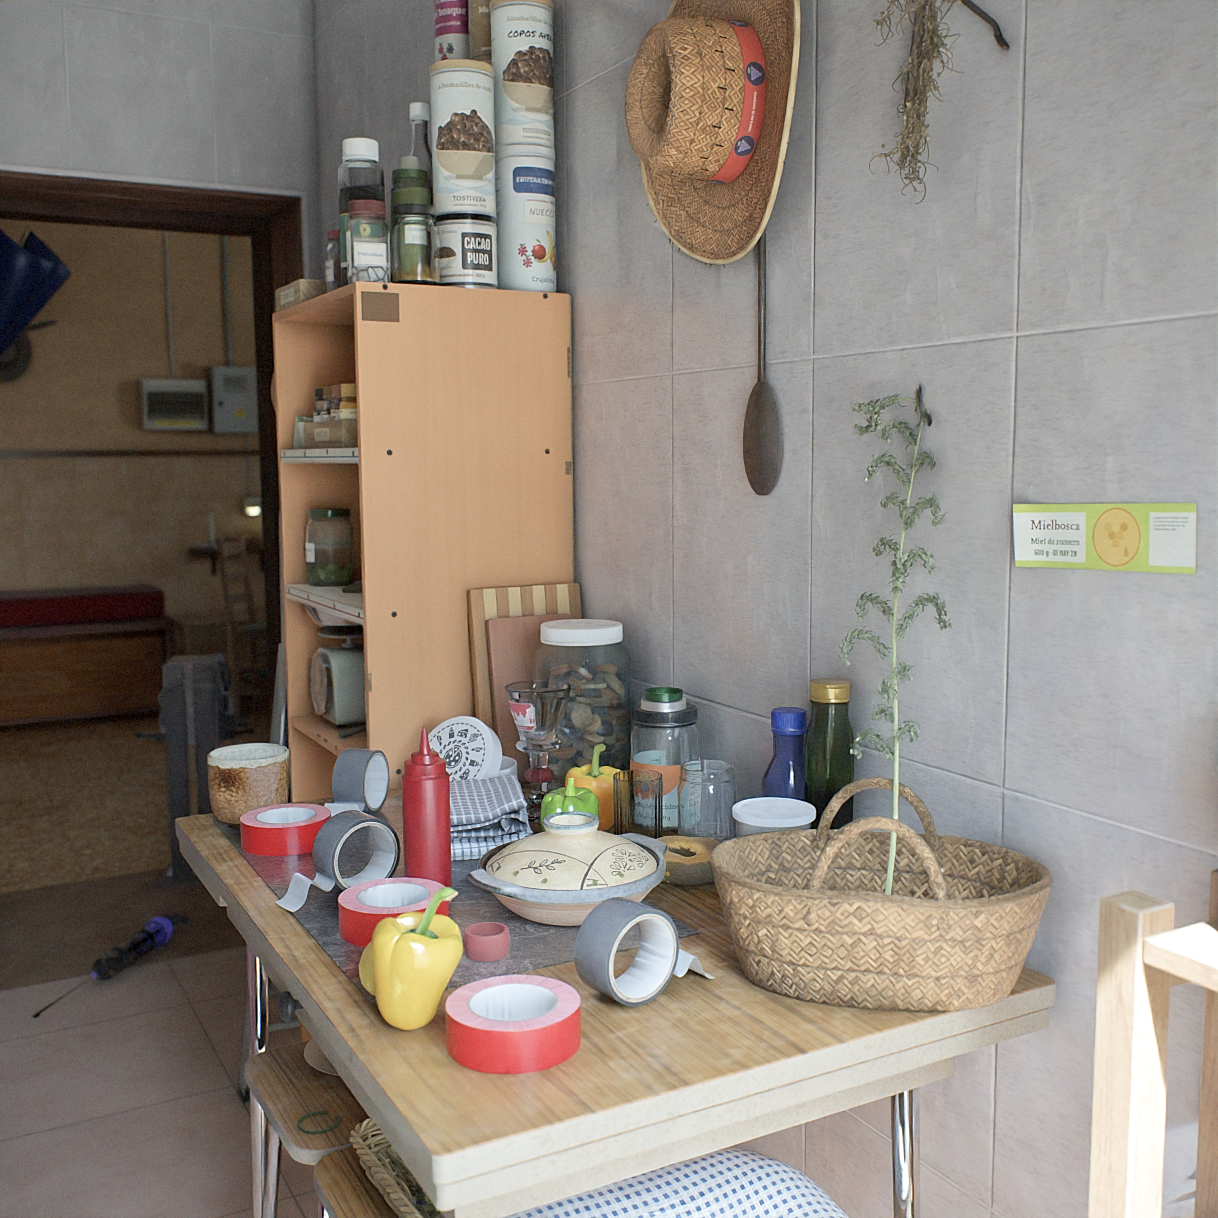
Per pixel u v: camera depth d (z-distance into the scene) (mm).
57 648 6212
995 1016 1245
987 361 1328
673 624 1908
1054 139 1234
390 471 1998
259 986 1832
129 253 6586
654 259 1889
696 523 1835
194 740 3927
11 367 6361
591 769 1815
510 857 1461
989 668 1353
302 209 3295
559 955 1354
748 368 1699
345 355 2434
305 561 2437
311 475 2426
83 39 3018
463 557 2071
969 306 1345
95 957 3348
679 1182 1334
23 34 2957
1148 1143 1020
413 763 1487
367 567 1996
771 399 1646
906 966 1199
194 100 3148
